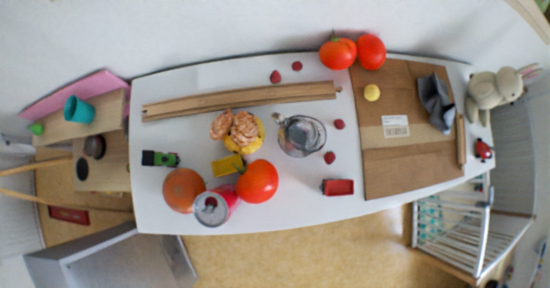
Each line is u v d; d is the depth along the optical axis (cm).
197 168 38.6
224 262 107.3
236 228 37.2
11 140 43.1
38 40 15.5
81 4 15.6
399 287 105.7
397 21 32.4
